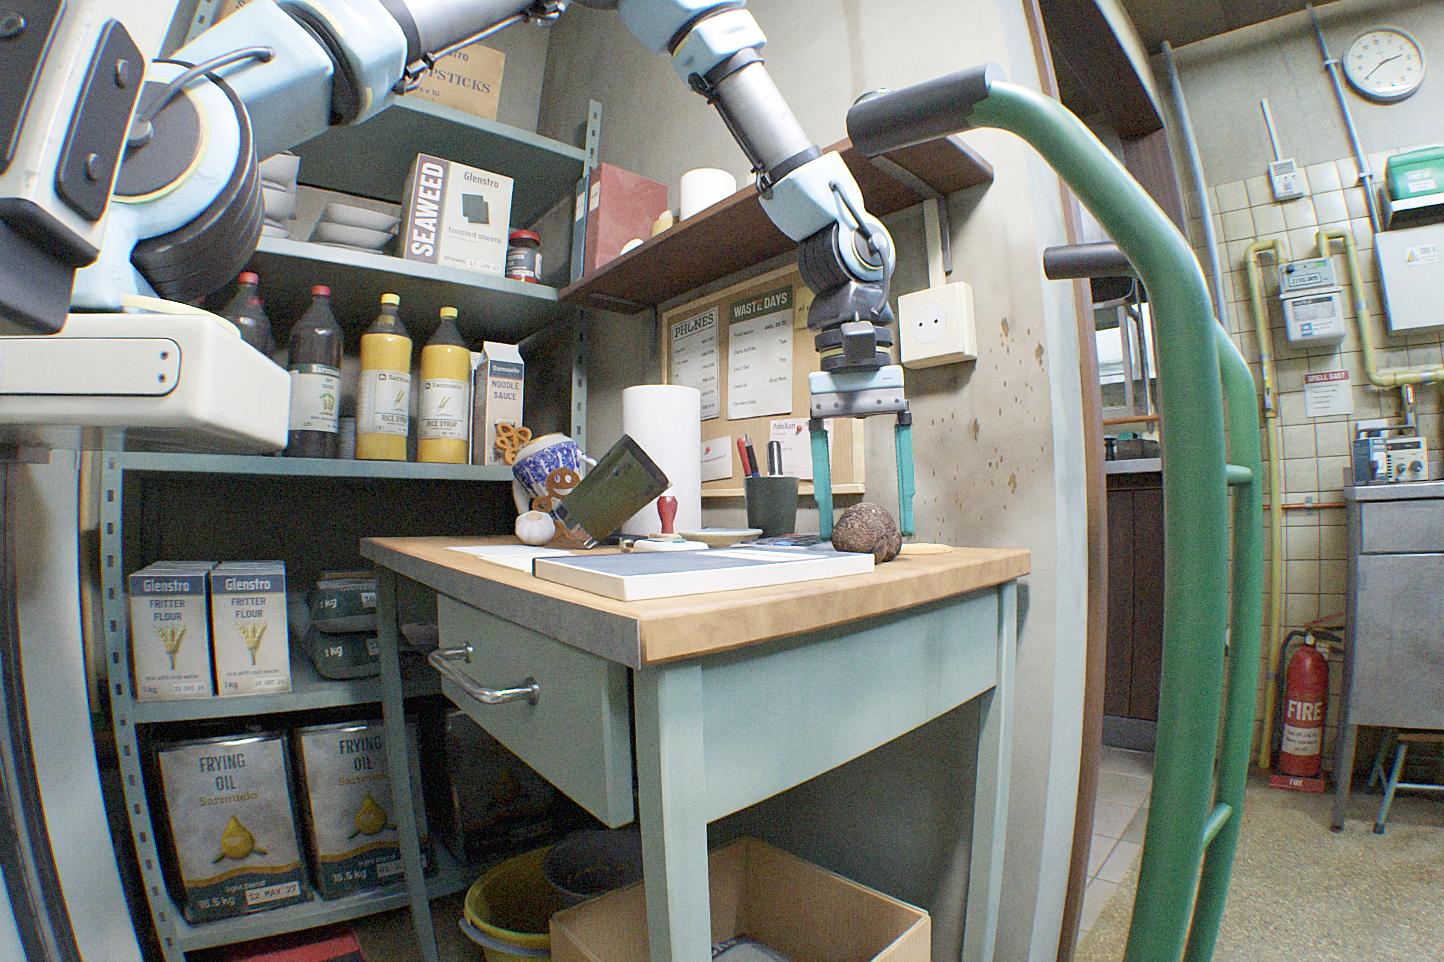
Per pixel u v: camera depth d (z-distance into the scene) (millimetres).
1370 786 1173
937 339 711
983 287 707
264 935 762
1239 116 1601
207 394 217
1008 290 684
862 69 843
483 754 1135
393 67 331
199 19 755
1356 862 926
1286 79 1472
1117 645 1874
